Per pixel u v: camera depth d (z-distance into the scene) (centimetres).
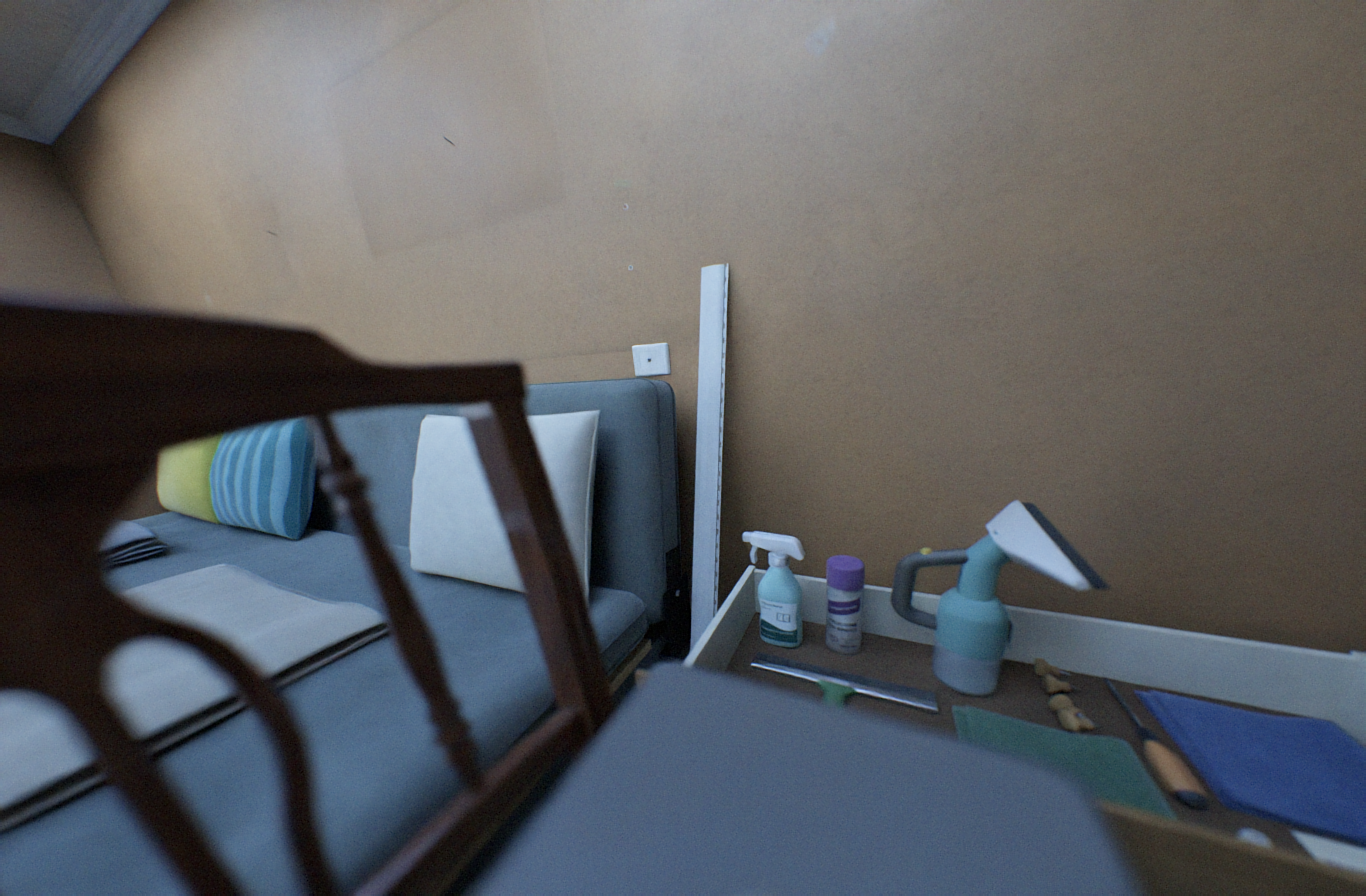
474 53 83.9
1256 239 49.5
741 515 90.6
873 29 58.0
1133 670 57.7
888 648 68.1
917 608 67.6
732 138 69.3
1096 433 61.2
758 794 17.8
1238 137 47.8
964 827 16.1
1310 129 45.6
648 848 16.0
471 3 81.0
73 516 16.4
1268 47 45.2
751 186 70.3
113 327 16.9
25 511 15.6
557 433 66.3
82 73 143.9
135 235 170.0
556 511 32.6
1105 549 65.0
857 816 16.7
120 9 122.3
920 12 55.5
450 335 111.3
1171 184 51.0
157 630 17.8
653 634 83.0
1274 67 45.4
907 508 75.6
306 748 21.2
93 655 16.3
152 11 121.0
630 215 80.6
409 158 99.0
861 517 79.7
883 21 57.3
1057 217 56.0
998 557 52.1
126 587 86.5
